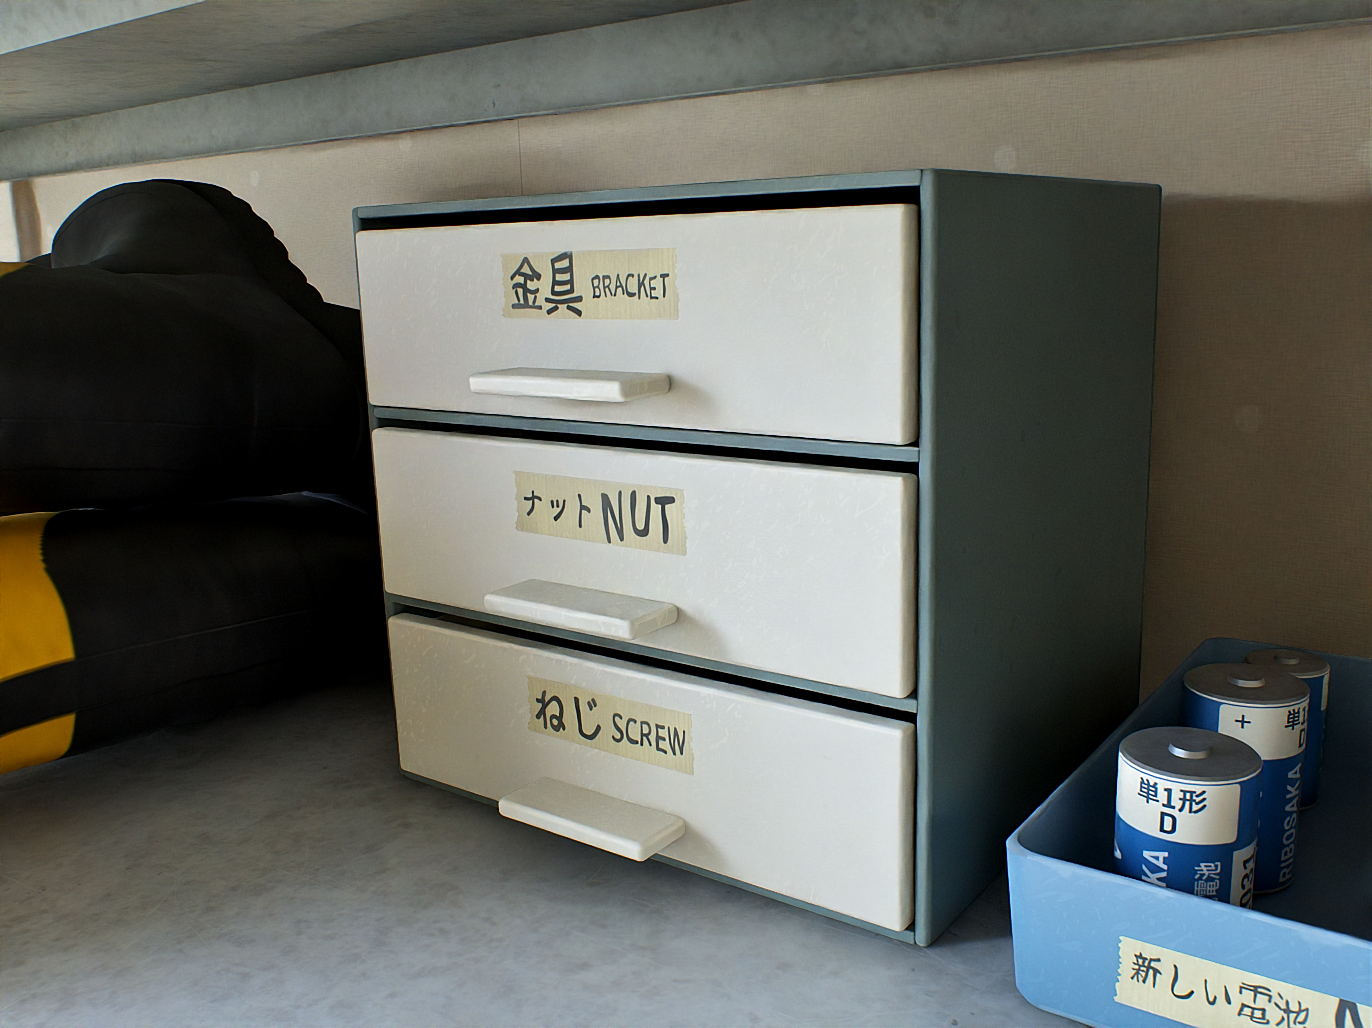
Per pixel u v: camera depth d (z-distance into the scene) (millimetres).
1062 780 424
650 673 384
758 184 331
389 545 445
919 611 327
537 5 548
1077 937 302
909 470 522
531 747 420
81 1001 333
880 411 318
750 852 371
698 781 378
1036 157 545
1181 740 319
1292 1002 273
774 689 530
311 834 427
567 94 624
